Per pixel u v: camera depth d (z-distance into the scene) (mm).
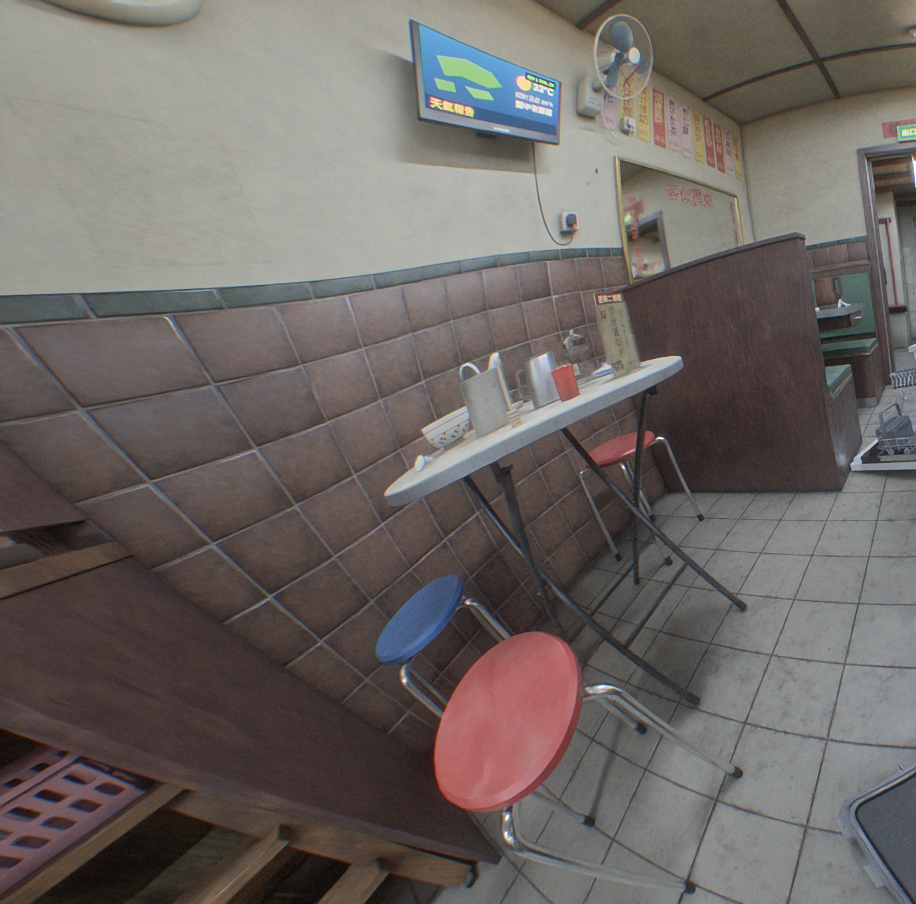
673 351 1309
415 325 396
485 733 165
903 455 1505
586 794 362
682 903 215
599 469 778
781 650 807
